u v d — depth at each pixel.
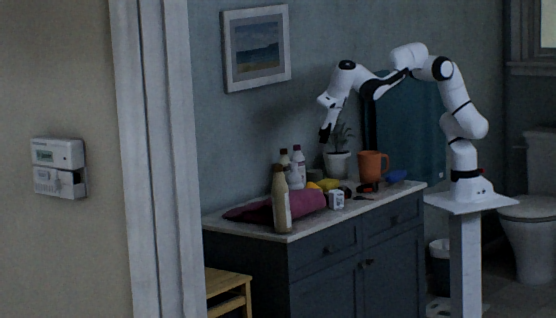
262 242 3.877
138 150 1.920
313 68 4.690
